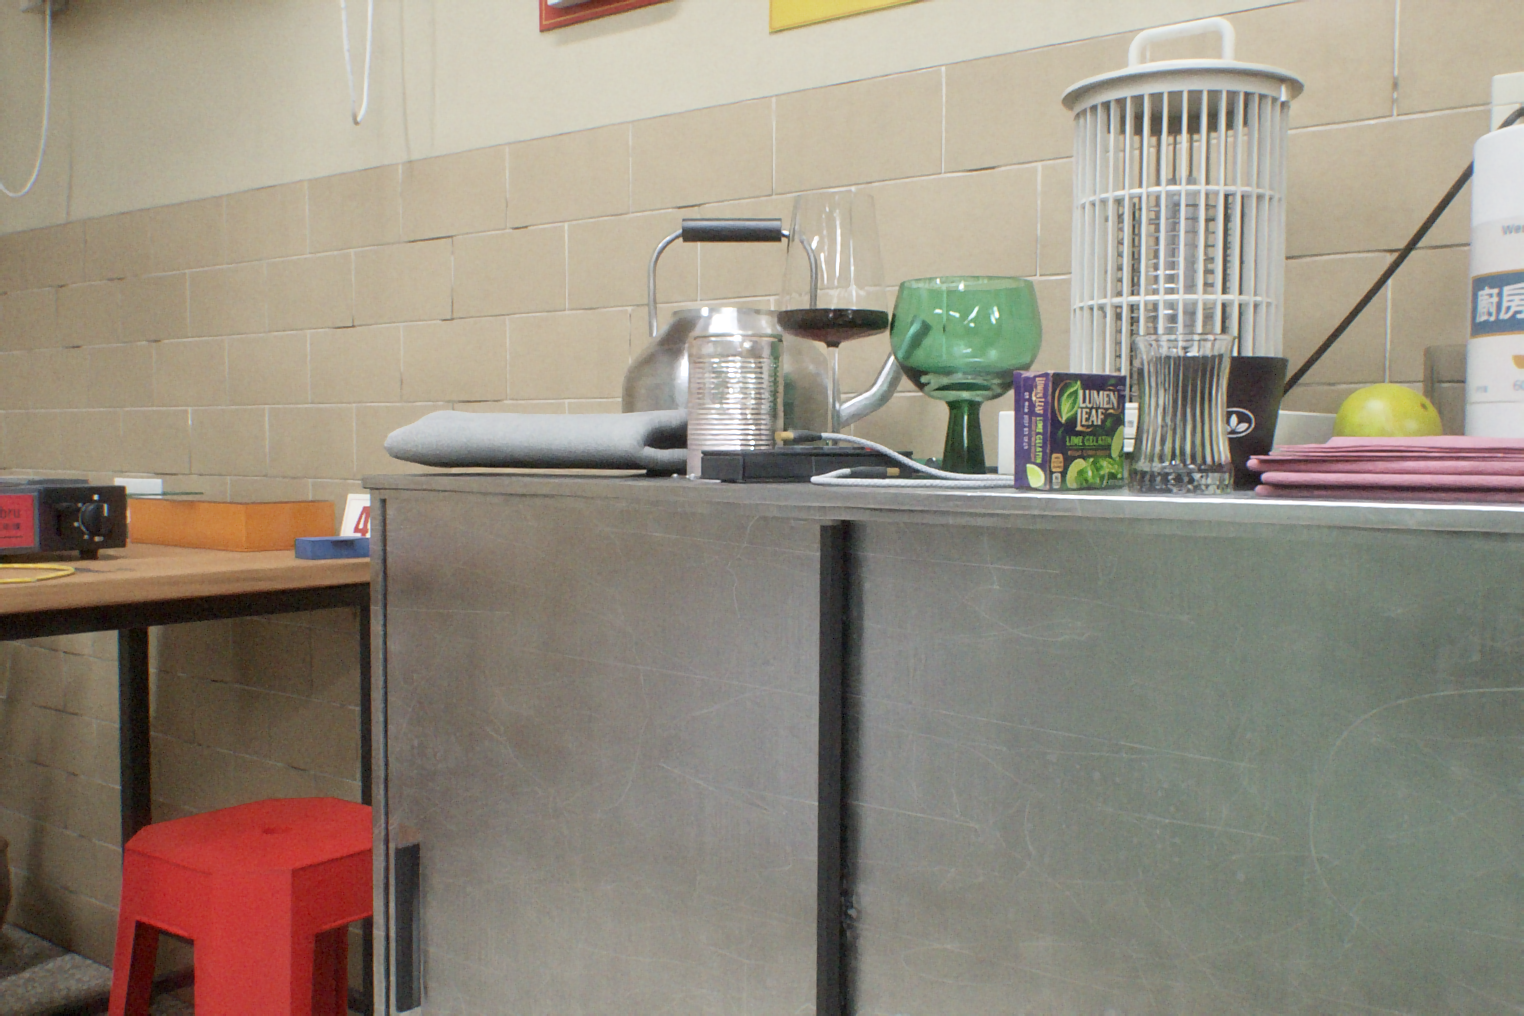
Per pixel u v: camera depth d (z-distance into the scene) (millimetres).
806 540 939
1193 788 803
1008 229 1337
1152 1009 823
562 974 1096
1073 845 850
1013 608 868
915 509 876
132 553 1758
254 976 1411
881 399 1313
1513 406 892
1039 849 864
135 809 2142
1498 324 900
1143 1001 826
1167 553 807
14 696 2593
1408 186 1123
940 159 1378
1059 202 1304
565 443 1158
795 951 957
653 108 1599
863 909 944
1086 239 1057
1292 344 1182
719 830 994
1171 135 1146
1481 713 711
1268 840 779
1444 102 1105
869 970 943
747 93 1517
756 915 977
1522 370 887
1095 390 894
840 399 1322
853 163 1440
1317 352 1106
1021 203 1328
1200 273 1006
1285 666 769
